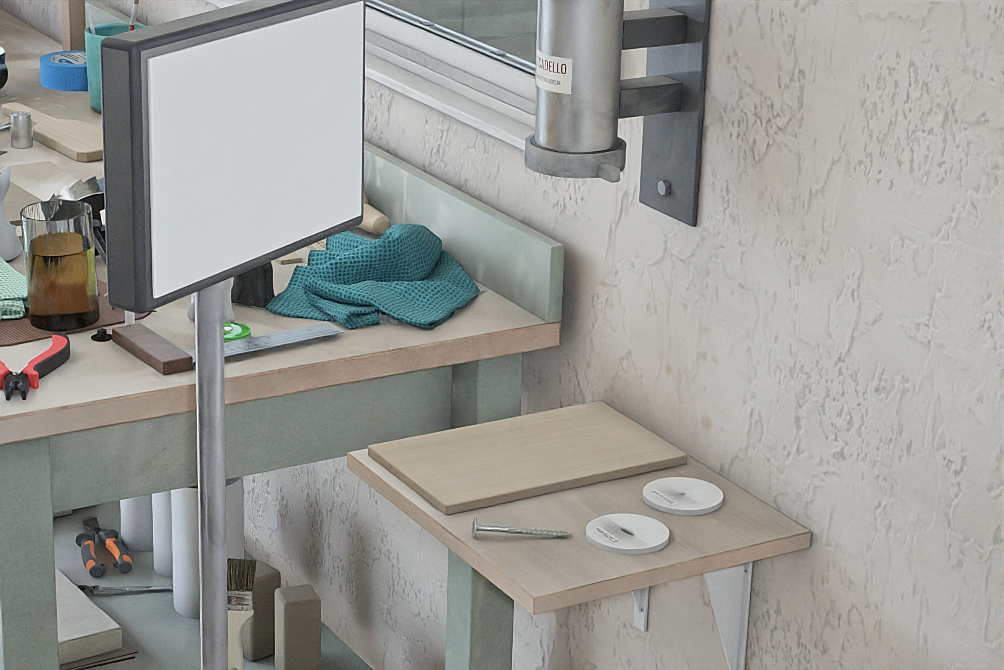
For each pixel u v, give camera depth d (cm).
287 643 295.0
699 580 239.3
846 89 205.7
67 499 237.2
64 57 350.9
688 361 234.9
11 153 310.1
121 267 136.9
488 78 269.8
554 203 253.6
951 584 203.2
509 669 268.0
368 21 295.0
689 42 224.9
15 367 233.3
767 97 216.2
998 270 191.6
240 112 140.9
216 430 152.3
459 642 266.0
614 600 255.2
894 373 205.8
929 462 203.4
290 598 294.3
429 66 281.0
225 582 156.7
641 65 234.2
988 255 192.4
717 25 221.5
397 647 307.3
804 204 213.7
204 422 152.0
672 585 244.1
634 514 221.3
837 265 210.7
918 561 206.8
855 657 217.4
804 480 220.3
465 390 255.2
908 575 208.4
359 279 256.8
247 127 141.9
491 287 261.2
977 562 199.7
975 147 191.8
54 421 223.5
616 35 218.7
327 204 151.3
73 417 224.4
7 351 237.6
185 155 137.1
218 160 140.0
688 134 227.5
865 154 204.7
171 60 134.0
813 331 215.4
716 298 228.7
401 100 282.2
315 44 146.4
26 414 221.7
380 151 283.2
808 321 215.9
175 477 243.1
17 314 246.3
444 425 259.3
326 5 147.0
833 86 207.3
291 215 148.0
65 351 234.6
